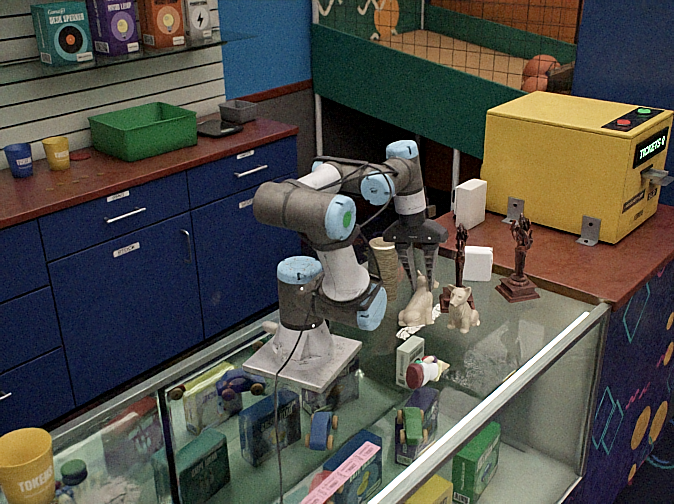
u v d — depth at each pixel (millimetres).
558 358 1610
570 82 3381
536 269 1936
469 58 4066
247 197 3163
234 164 3057
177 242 2941
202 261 3068
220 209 3065
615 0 2270
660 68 2249
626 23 2271
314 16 3813
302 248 4267
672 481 2536
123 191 2690
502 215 2266
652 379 2271
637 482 2534
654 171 2077
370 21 4143
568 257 1996
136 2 3041
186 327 3101
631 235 2116
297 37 3833
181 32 2992
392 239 1577
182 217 2926
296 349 1505
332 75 3863
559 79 3386
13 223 2398
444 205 4816
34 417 2669
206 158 2923
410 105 3597
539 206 2159
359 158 4491
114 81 3061
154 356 3013
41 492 1192
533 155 2118
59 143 2742
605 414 1994
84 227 2609
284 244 3422
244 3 3516
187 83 3336
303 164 4129
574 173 2054
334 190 1446
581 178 2045
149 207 2795
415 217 1525
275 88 3807
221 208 3068
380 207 4781
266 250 3341
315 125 4116
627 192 2011
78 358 2739
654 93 2284
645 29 2241
